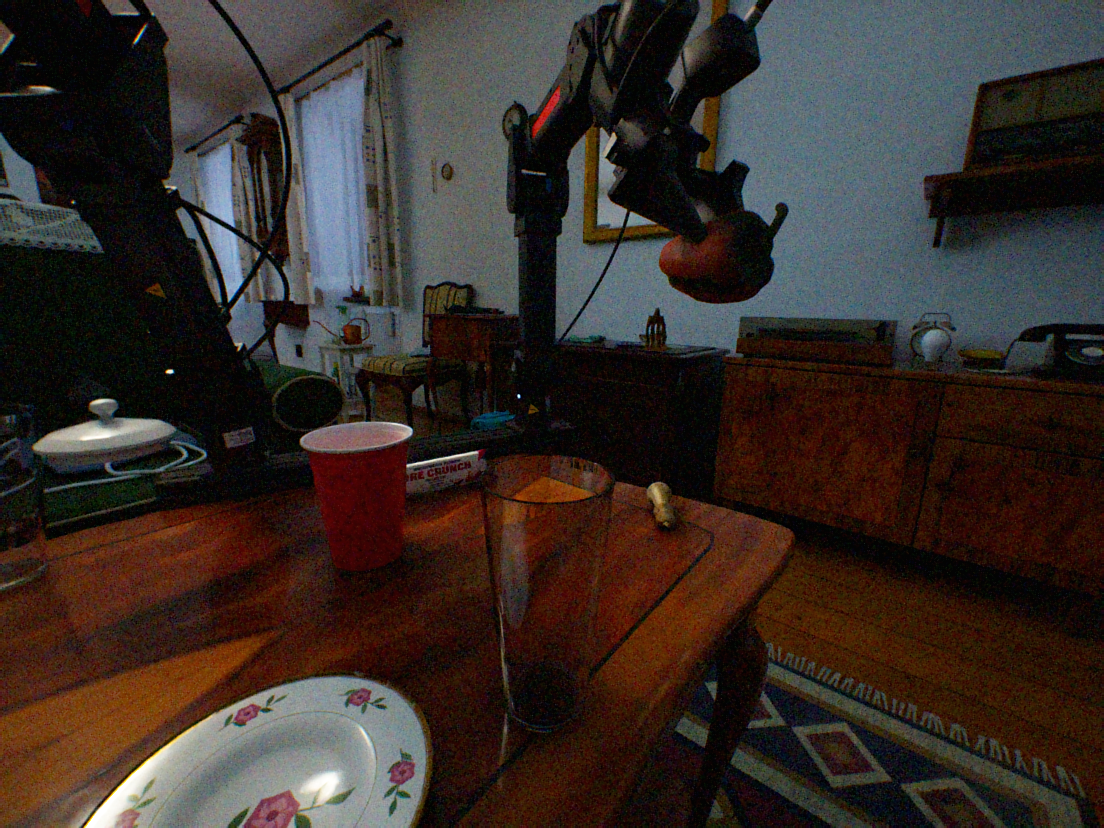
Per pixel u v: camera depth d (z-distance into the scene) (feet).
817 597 4.130
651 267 6.770
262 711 0.824
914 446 3.972
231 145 13.836
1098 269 4.133
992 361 4.395
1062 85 3.678
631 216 6.815
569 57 1.529
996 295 4.567
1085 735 2.818
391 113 9.866
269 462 1.944
